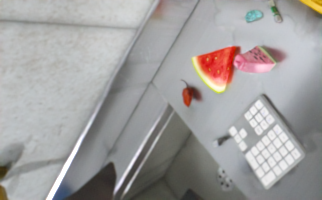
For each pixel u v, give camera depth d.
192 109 0.470
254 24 0.445
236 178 0.408
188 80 0.486
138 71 0.476
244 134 0.406
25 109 0.341
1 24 0.264
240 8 0.464
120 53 0.435
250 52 0.367
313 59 0.389
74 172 0.480
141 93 0.523
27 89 0.328
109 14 0.373
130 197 0.602
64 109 0.398
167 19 0.463
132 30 0.428
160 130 0.537
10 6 0.262
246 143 0.403
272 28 0.429
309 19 0.404
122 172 0.520
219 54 0.441
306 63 0.393
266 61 0.382
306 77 0.389
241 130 0.409
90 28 0.359
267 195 0.381
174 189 0.690
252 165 0.392
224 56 0.436
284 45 0.414
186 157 0.691
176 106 0.488
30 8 0.280
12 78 0.304
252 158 0.394
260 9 0.446
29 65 0.313
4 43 0.276
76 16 0.331
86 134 0.450
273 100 0.405
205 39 0.486
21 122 0.346
